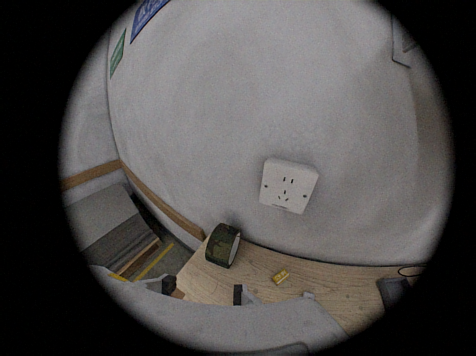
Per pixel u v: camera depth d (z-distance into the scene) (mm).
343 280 179
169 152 310
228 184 257
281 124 170
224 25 129
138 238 560
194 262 219
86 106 387
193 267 206
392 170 123
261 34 123
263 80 154
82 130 405
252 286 188
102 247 280
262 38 126
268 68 144
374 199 150
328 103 135
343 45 93
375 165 134
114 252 350
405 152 104
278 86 150
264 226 270
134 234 536
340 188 170
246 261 251
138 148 434
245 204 262
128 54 246
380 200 145
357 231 183
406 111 86
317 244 235
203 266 216
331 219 197
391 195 133
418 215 110
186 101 217
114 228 392
